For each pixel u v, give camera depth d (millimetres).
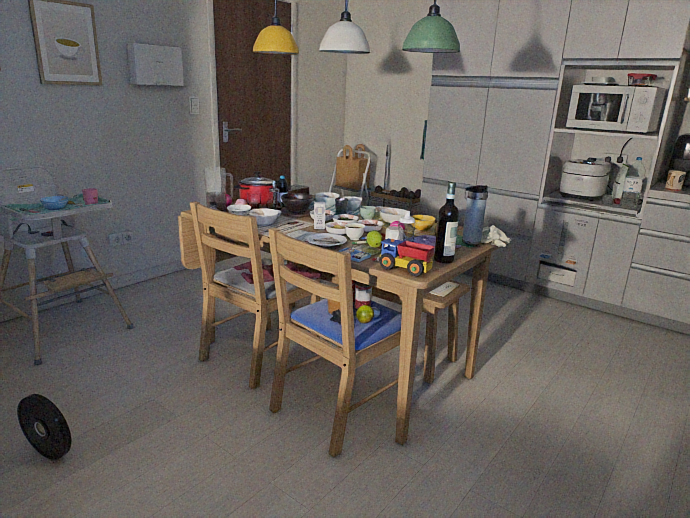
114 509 1655
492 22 3260
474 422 2162
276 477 1816
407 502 1729
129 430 2029
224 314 3078
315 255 1749
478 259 2019
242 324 2959
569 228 3259
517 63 3223
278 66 4077
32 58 2700
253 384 2325
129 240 3348
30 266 2471
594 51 2938
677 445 2068
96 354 2577
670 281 2970
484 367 2598
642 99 2876
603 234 3140
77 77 2882
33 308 2466
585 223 3191
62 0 2729
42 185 2712
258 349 2294
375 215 2511
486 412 2233
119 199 3271
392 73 4452
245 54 3793
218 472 1829
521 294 3564
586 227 3193
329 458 1919
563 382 2490
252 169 4113
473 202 2048
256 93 3963
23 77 2688
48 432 1808
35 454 1881
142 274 3523
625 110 2969
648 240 2992
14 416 2086
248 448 1955
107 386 2313
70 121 2925
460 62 3455
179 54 3278
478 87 3419
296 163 4503
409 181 4602
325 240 2072
